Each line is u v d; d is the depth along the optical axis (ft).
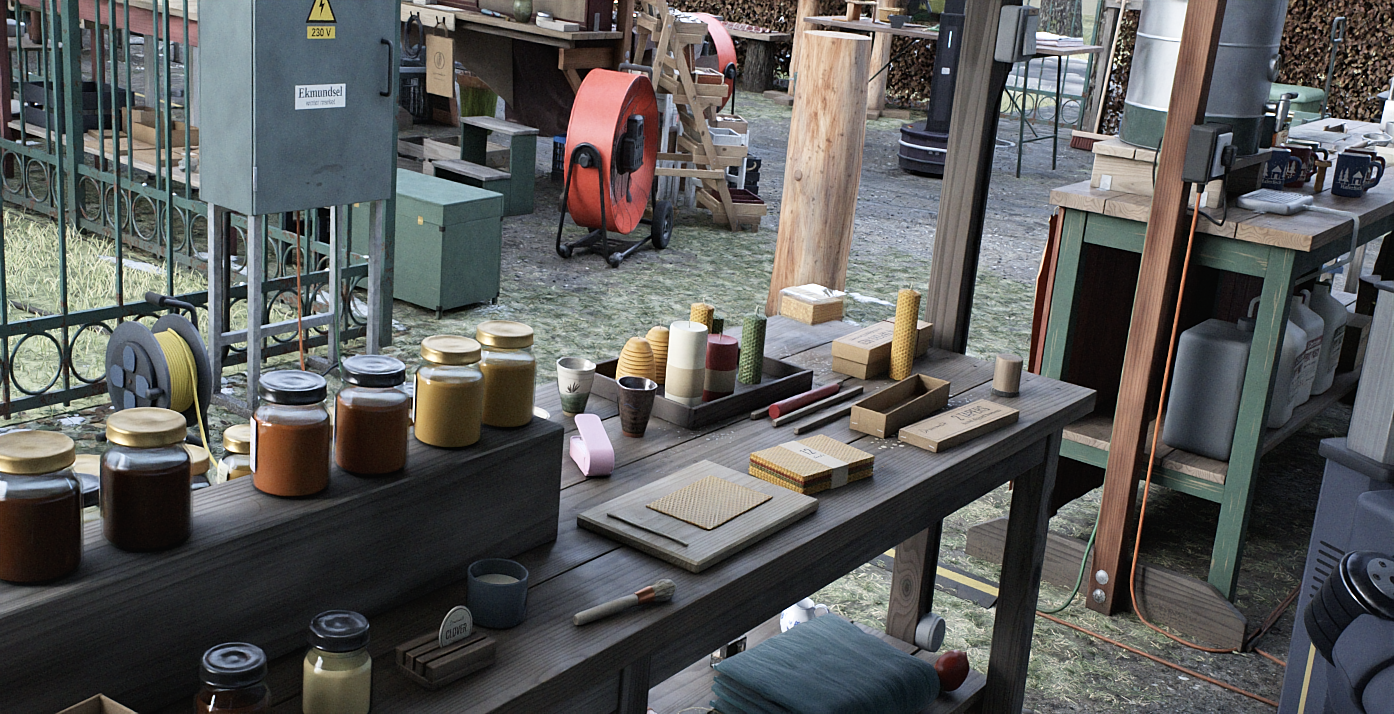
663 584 5.689
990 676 9.248
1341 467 6.737
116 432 4.558
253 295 15.266
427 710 4.827
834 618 9.269
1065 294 13.229
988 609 12.983
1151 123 12.983
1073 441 13.428
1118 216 12.740
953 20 33.083
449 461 5.561
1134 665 12.281
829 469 6.950
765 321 8.262
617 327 20.172
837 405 8.169
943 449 7.632
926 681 8.768
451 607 5.510
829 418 7.893
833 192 20.489
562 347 19.092
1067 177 35.323
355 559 5.242
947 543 14.254
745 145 26.404
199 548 4.694
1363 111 37.206
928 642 9.828
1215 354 12.855
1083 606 13.234
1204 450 13.031
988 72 8.990
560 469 6.079
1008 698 9.197
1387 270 15.445
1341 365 16.128
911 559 9.800
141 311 15.731
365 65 15.708
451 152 27.940
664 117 27.497
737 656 8.707
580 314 20.614
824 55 20.147
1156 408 14.280
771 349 9.076
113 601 4.479
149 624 4.600
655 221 24.481
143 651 4.604
